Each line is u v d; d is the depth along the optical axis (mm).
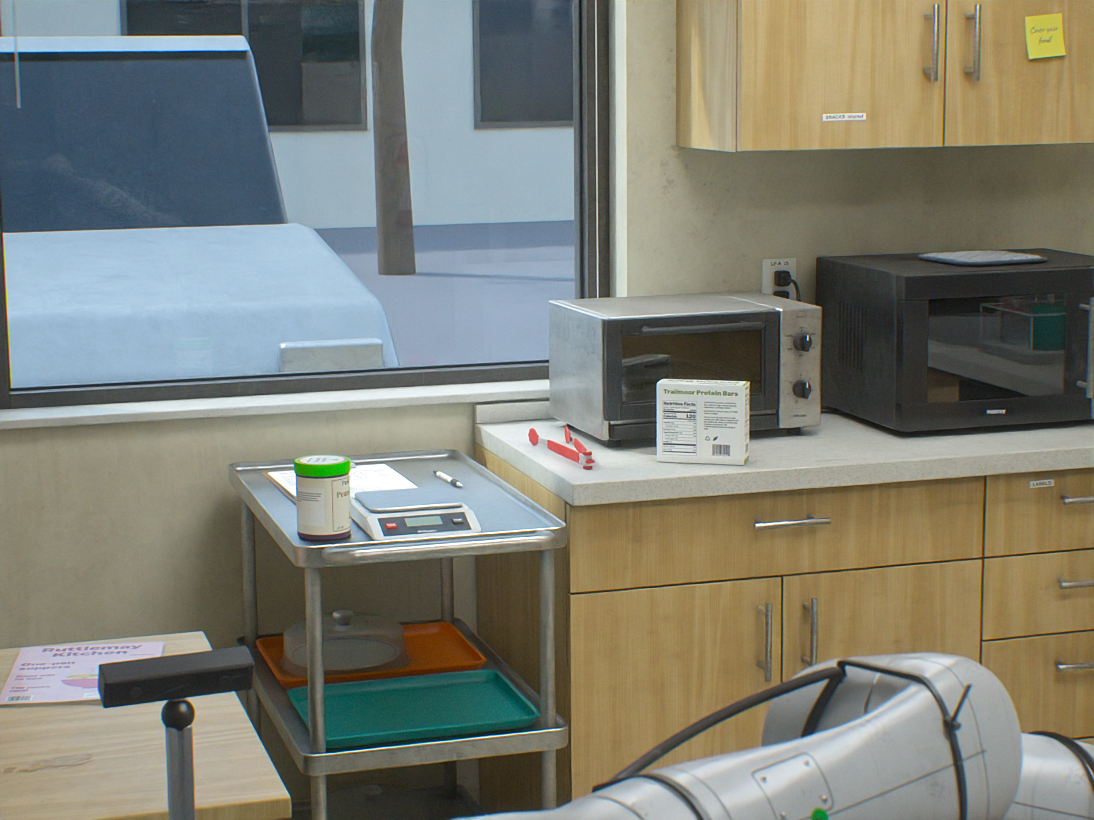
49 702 2746
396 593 3910
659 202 3945
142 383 3842
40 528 3695
